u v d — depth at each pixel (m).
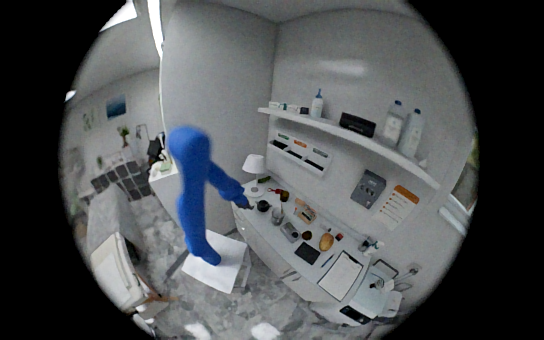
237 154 1.003
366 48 0.294
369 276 0.374
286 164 1.057
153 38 0.325
